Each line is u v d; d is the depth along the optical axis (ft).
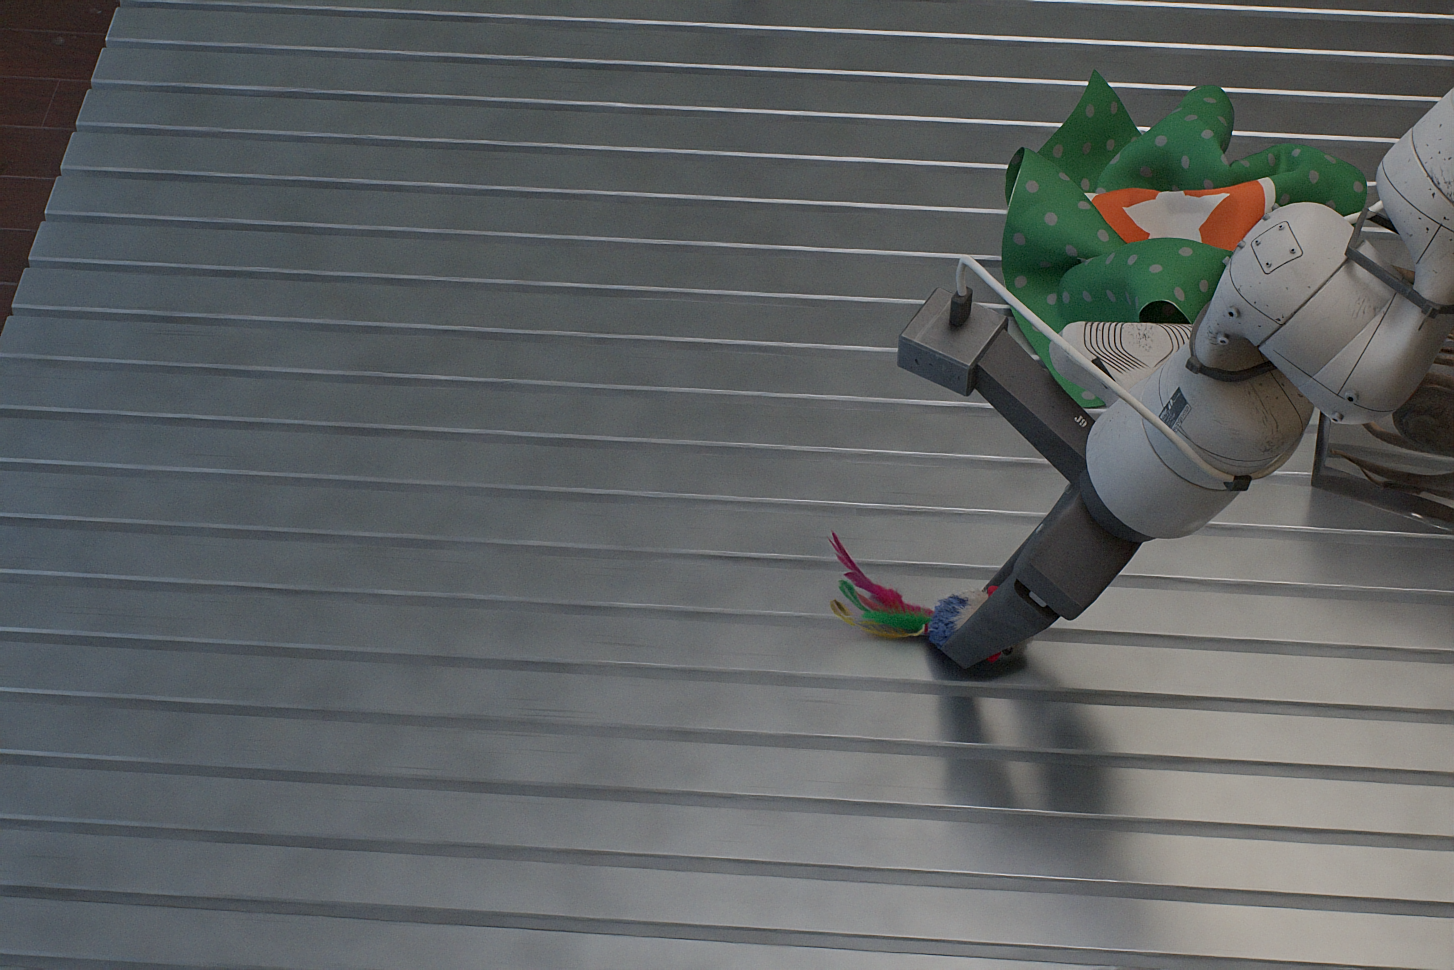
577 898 6.278
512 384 7.242
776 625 6.785
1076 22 8.070
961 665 6.624
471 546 6.926
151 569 6.867
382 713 6.602
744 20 8.088
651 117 7.841
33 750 6.539
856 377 7.234
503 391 7.257
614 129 7.813
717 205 7.656
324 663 6.686
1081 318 7.276
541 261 7.500
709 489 7.007
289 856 6.353
